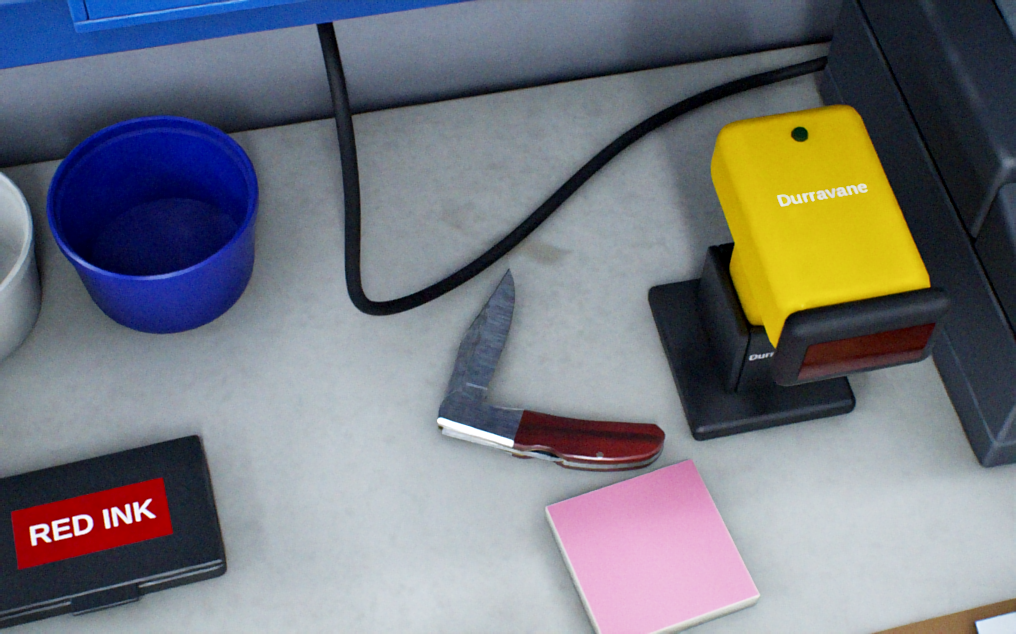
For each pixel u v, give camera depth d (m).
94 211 0.850
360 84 0.920
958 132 0.758
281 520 0.778
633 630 0.740
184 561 0.748
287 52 0.886
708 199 0.891
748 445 0.807
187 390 0.816
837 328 0.651
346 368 0.826
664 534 0.767
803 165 0.695
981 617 0.757
